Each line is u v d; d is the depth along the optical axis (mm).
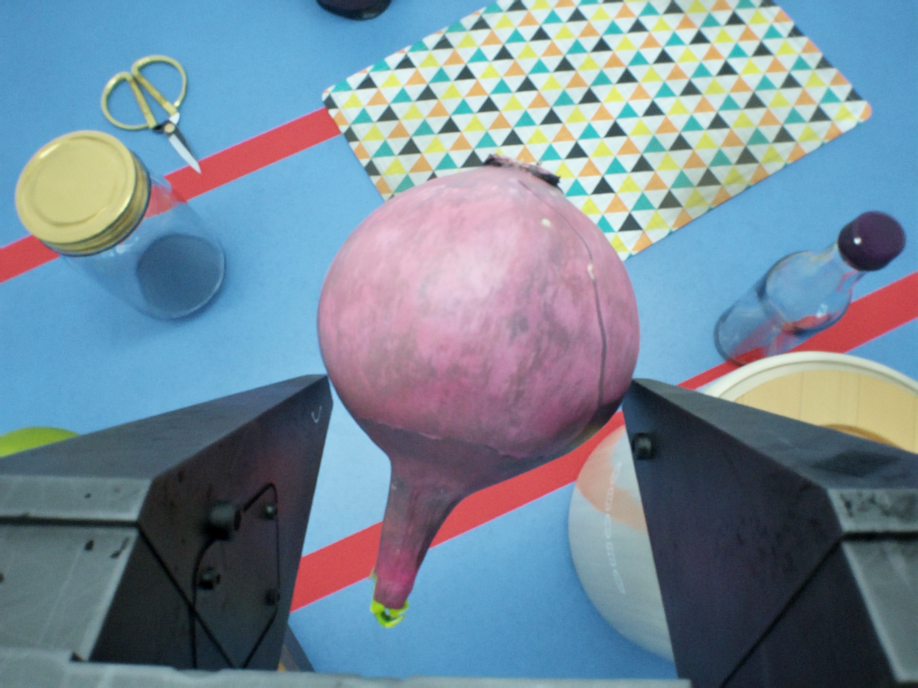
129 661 66
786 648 78
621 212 492
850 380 253
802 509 74
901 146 498
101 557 66
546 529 436
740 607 90
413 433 131
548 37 537
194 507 82
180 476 78
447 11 553
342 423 463
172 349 484
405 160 513
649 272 481
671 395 131
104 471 73
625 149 506
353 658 421
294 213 509
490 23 544
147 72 553
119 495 69
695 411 114
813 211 487
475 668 415
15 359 489
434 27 549
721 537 98
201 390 474
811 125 503
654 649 339
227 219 511
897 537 66
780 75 517
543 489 443
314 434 146
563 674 412
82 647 59
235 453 96
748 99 512
